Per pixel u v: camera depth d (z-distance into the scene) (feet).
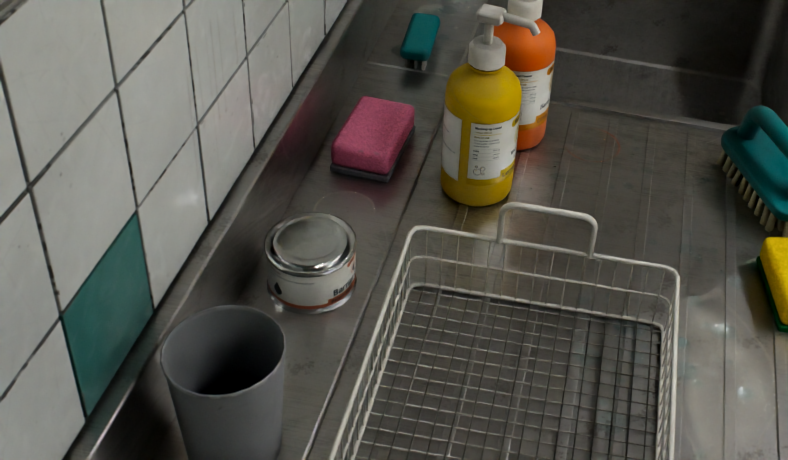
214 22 2.589
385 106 3.617
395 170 3.532
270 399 2.402
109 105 2.115
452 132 3.307
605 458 2.717
